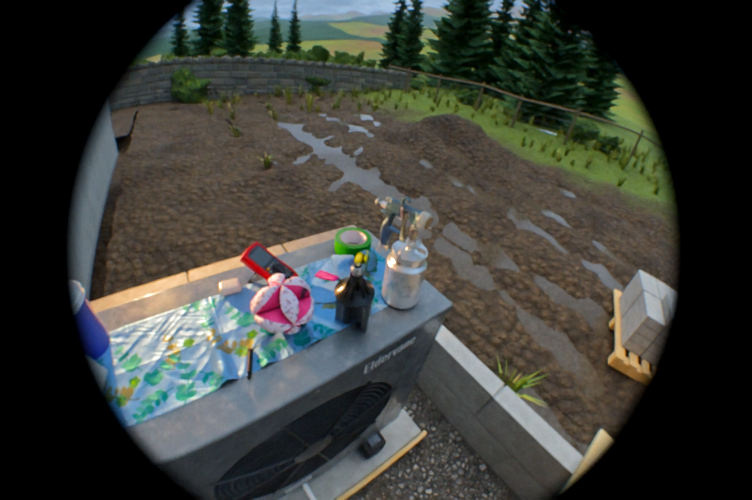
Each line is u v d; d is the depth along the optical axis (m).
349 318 0.589
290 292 0.506
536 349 2.243
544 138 8.880
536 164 6.545
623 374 1.979
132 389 0.412
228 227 2.802
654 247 3.654
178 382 0.445
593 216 4.259
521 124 10.231
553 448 0.902
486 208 3.991
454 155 5.415
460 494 1.104
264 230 2.920
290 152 5.148
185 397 0.427
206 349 0.506
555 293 2.791
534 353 2.203
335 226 3.441
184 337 0.520
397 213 0.575
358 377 0.593
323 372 0.508
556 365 2.102
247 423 0.416
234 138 5.748
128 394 0.402
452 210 3.892
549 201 4.654
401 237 0.601
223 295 0.615
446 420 1.392
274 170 4.499
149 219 2.865
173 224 2.837
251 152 5.237
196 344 0.512
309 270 0.732
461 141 5.638
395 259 0.597
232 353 0.511
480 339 2.238
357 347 0.562
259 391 0.461
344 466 1.085
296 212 3.382
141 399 0.403
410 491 1.102
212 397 0.437
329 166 4.853
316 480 1.025
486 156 5.409
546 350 2.234
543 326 2.447
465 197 4.199
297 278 0.536
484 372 1.163
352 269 0.484
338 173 4.660
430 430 1.341
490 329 2.274
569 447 0.902
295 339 0.557
